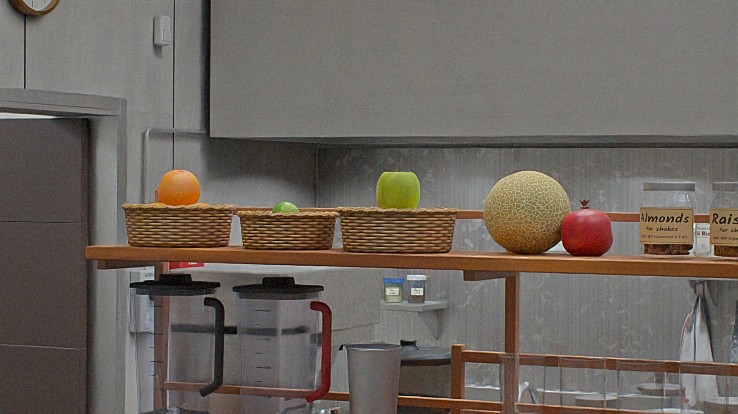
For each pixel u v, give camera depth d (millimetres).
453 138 7502
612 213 3050
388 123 6607
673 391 3144
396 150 7679
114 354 6424
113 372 6427
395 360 3085
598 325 7313
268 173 7460
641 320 7238
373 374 3068
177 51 6796
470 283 7543
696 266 2773
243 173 7269
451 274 7578
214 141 7055
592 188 7318
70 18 6162
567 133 6321
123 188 6451
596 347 7317
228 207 3233
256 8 6831
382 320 7713
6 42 5840
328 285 3550
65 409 6451
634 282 7248
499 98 6425
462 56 6483
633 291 7250
